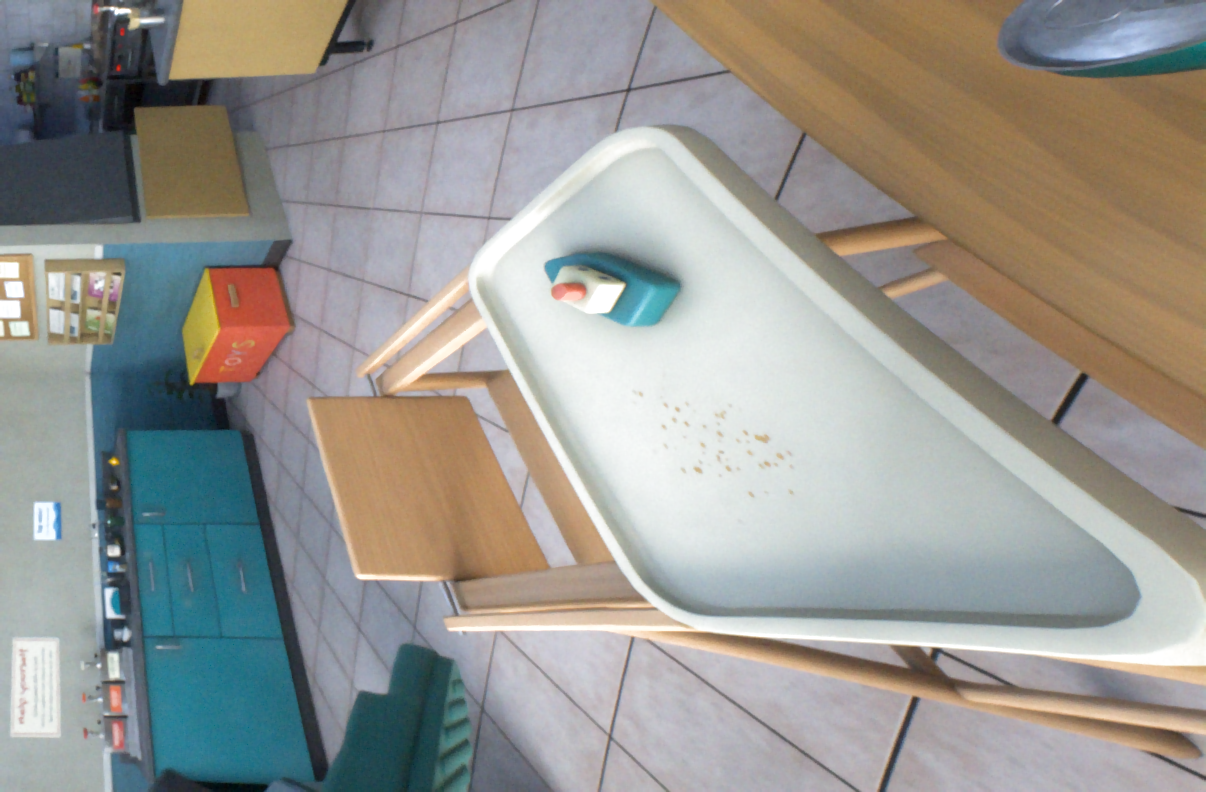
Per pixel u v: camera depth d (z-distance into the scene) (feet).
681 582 1.762
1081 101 1.246
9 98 17.573
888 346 1.348
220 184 10.508
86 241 10.089
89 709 10.817
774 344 1.546
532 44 5.089
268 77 10.977
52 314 11.968
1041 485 1.213
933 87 1.380
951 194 1.353
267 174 10.797
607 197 1.928
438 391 6.246
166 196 10.425
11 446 13.665
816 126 1.525
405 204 6.777
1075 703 2.466
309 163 9.257
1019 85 1.297
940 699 2.677
